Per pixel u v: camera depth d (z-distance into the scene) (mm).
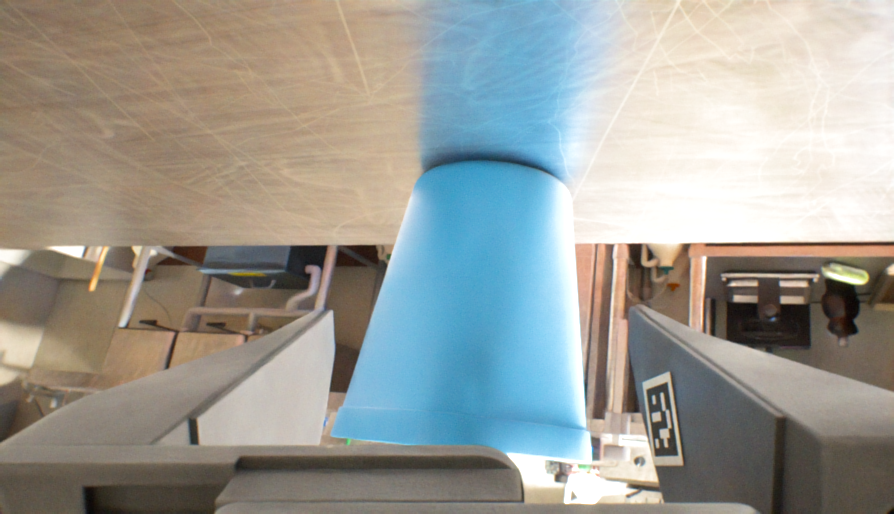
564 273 217
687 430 121
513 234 209
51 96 214
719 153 205
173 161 257
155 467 77
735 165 211
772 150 199
